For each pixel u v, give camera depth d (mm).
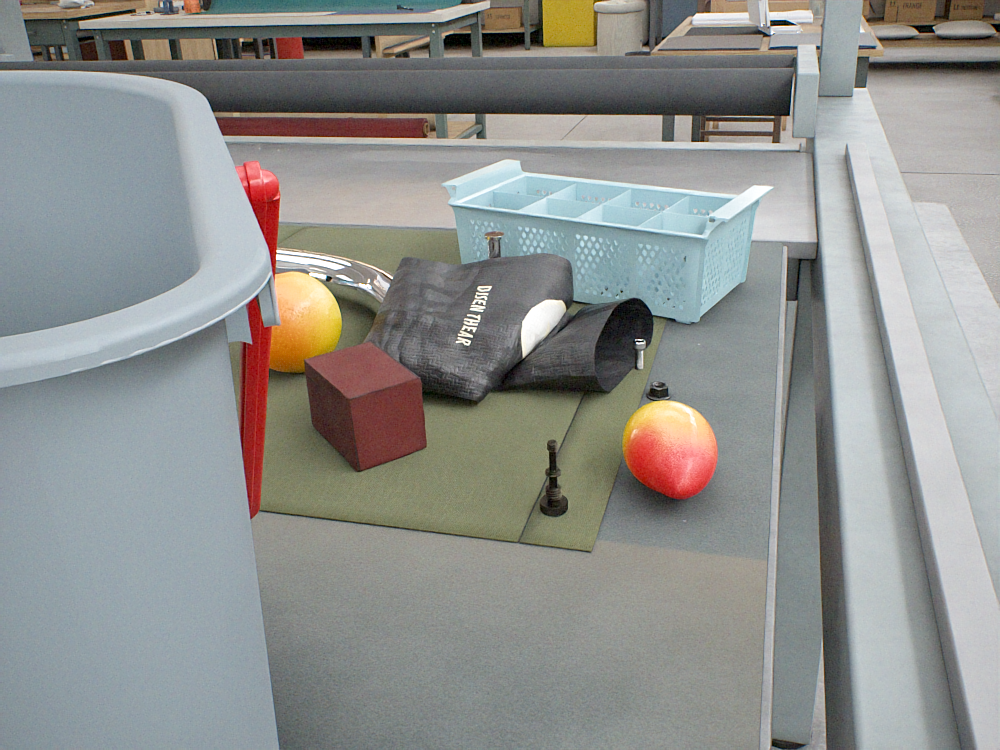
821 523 639
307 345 703
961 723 368
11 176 383
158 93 313
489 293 712
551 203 889
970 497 522
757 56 1567
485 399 685
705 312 823
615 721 406
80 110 357
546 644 451
